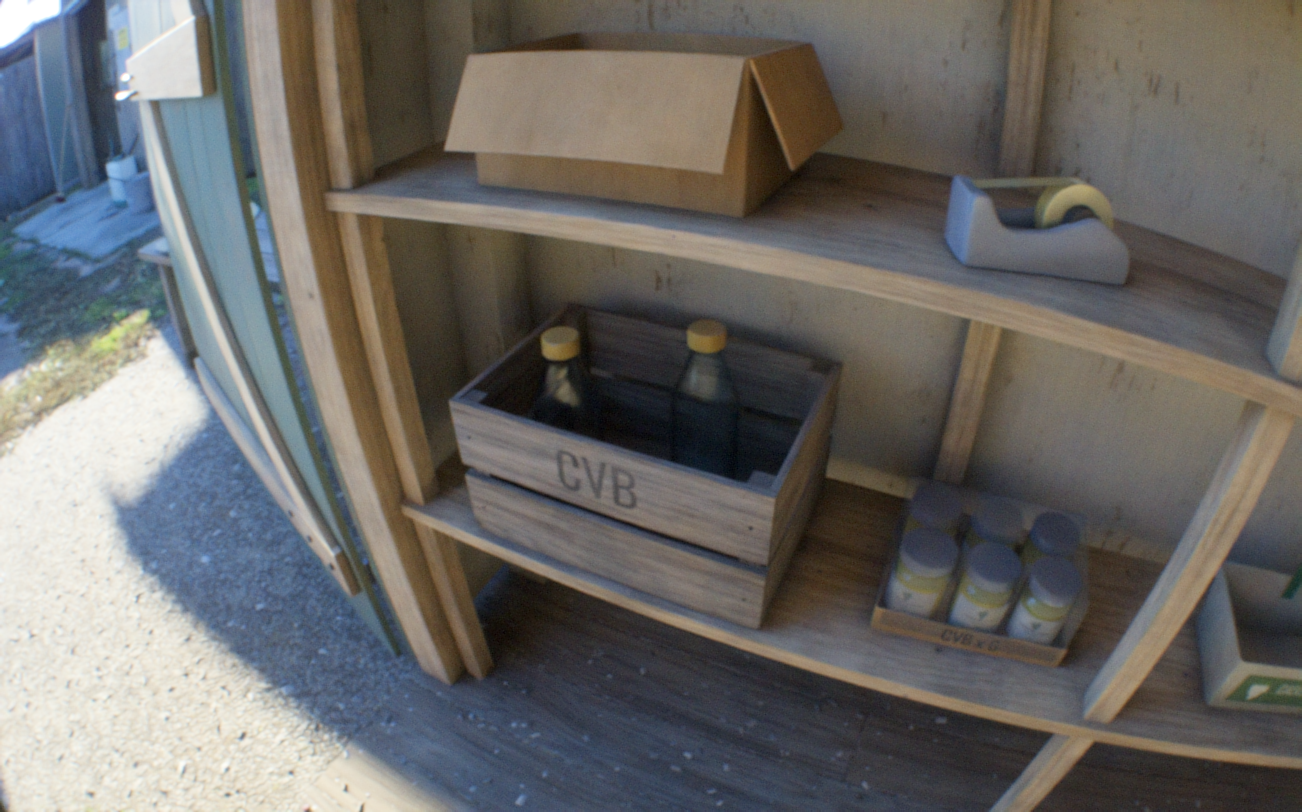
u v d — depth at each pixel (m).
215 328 1.012
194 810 0.833
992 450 0.879
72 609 1.140
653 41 0.677
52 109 5.344
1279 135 0.495
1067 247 0.458
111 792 0.802
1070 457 0.829
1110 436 0.787
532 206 0.580
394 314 0.783
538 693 1.135
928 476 0.945
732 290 0.930
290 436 0.934
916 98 0.695
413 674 1.150
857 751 1.031
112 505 1.454
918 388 0.884
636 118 0.509
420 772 0.985
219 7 0.544
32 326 2.475
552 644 1.226
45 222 4.542
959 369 0.803
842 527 0.886
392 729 1.049
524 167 0.607
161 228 3.299
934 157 0.722
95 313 2.508
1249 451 0.404
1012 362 0.805
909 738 1.042
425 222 0.932
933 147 0.717
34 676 0.953
